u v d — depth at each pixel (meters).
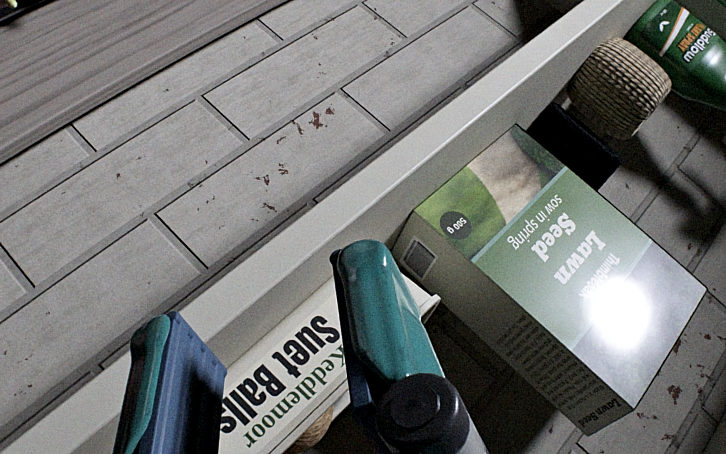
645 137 0.717
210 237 0.552
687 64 0.619
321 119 0.638
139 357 0.148
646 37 0.632
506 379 0.538
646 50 0.637
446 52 0.720
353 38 0.703
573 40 0.463
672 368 0.573
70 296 0.503
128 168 0.570
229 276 0.319
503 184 0.473
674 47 0.623
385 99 0.667
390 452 0.125
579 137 0.555
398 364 0.120
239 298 0.315
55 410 0.272
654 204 0.668
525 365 0.450
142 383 0.141
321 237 0.340
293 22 0.699
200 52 0.653
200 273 0.534
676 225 0.660
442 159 0.407
